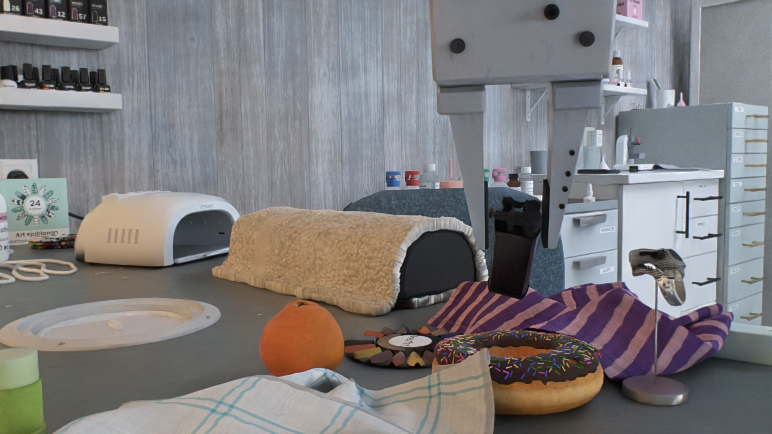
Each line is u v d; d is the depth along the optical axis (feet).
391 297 2.108
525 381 1.192
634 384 1.345
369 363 1.570
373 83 6.608
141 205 3.228
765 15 9.489
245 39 5.664
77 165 4.834
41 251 3.847
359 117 6.515
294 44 5.985
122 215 3.216
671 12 10.503
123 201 3.305
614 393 1.353
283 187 5.988
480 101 0.953
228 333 1.890
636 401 1.306
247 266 2.785
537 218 1.027
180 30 5.286
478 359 1.207
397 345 1.661
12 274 3.021
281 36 5.893
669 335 1.435
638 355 1.434
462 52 0.898
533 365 1.220
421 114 7.060
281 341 1.400
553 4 0.856
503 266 1.139
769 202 9.614
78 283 2.755
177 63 5.284
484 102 0.956
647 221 7.357
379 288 2.162
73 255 3.646
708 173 8.151
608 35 0.869
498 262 1.134
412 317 2.047
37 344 1.761
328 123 6.276
